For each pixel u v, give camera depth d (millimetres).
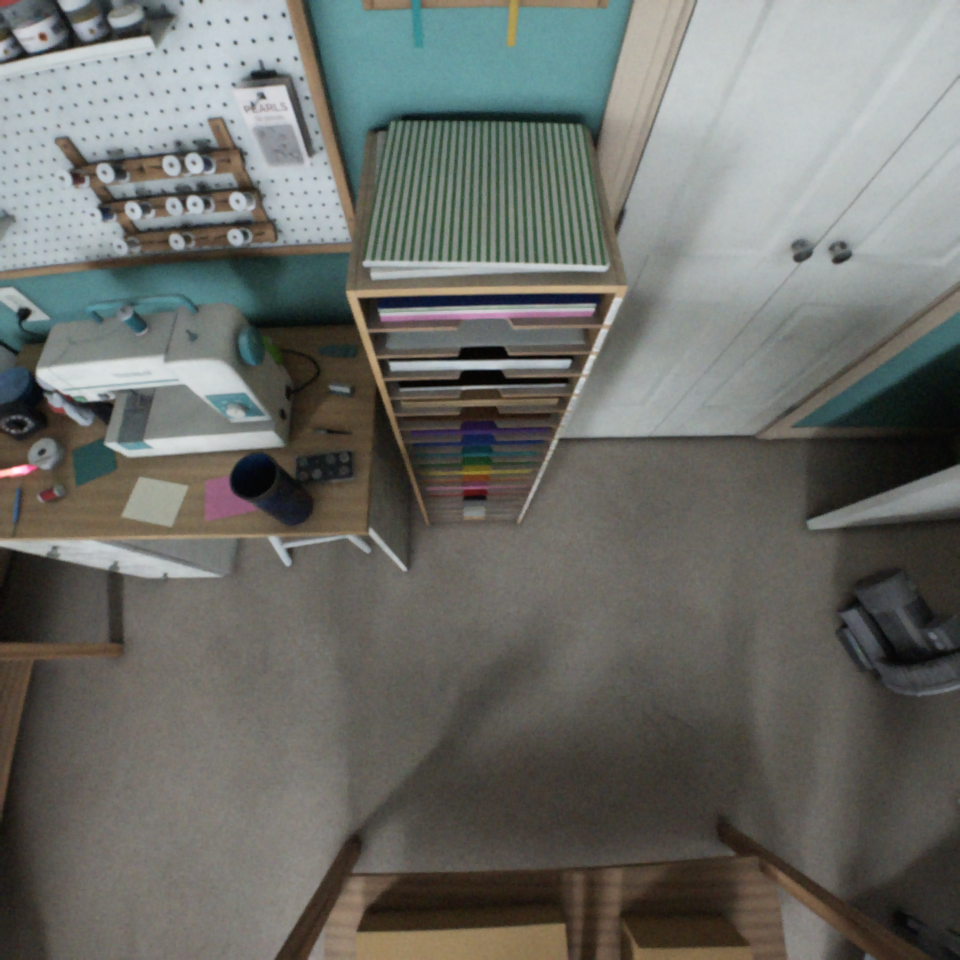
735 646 1504
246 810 1323
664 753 1386
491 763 1377
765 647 1502
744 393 1473
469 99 625
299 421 978
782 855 1276
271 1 481
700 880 1088
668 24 526
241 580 1584
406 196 564
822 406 1559
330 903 993
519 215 550
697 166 734
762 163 719
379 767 1372
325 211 770
